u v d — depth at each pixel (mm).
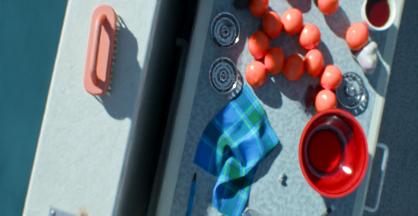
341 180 964
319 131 990
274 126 993
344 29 998
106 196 831
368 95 994
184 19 1614
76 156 832
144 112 1098
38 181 831
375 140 995
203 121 993
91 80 797
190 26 1623
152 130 1334
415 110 1615
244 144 964
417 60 1620
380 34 998
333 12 965
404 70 1619
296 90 995
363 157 927
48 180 831
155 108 1298
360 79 983
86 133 833
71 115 834
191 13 1624
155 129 1406
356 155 958
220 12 999
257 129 967
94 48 765
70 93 835
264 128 984
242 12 999
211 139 991
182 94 998
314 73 951
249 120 983
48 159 832
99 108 835
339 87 995
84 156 832
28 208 830
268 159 991
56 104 835
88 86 797
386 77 997
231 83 994
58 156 832
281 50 949
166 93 1514
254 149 966
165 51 1262
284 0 1000
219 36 997
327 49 997
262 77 945
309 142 989
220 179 962
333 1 945
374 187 1608
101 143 833
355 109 994
